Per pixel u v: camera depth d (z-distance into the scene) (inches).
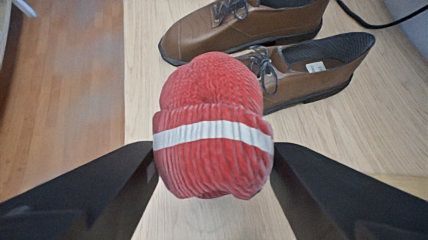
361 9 16.76
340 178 3.27
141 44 17.01
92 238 2.35
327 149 12.99
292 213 3.57
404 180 12.03
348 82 13.47
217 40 14.50
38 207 2.73
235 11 13.13
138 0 18.88
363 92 14.22
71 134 51.51
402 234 1.97
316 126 13.57
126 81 15.80
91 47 61.25
